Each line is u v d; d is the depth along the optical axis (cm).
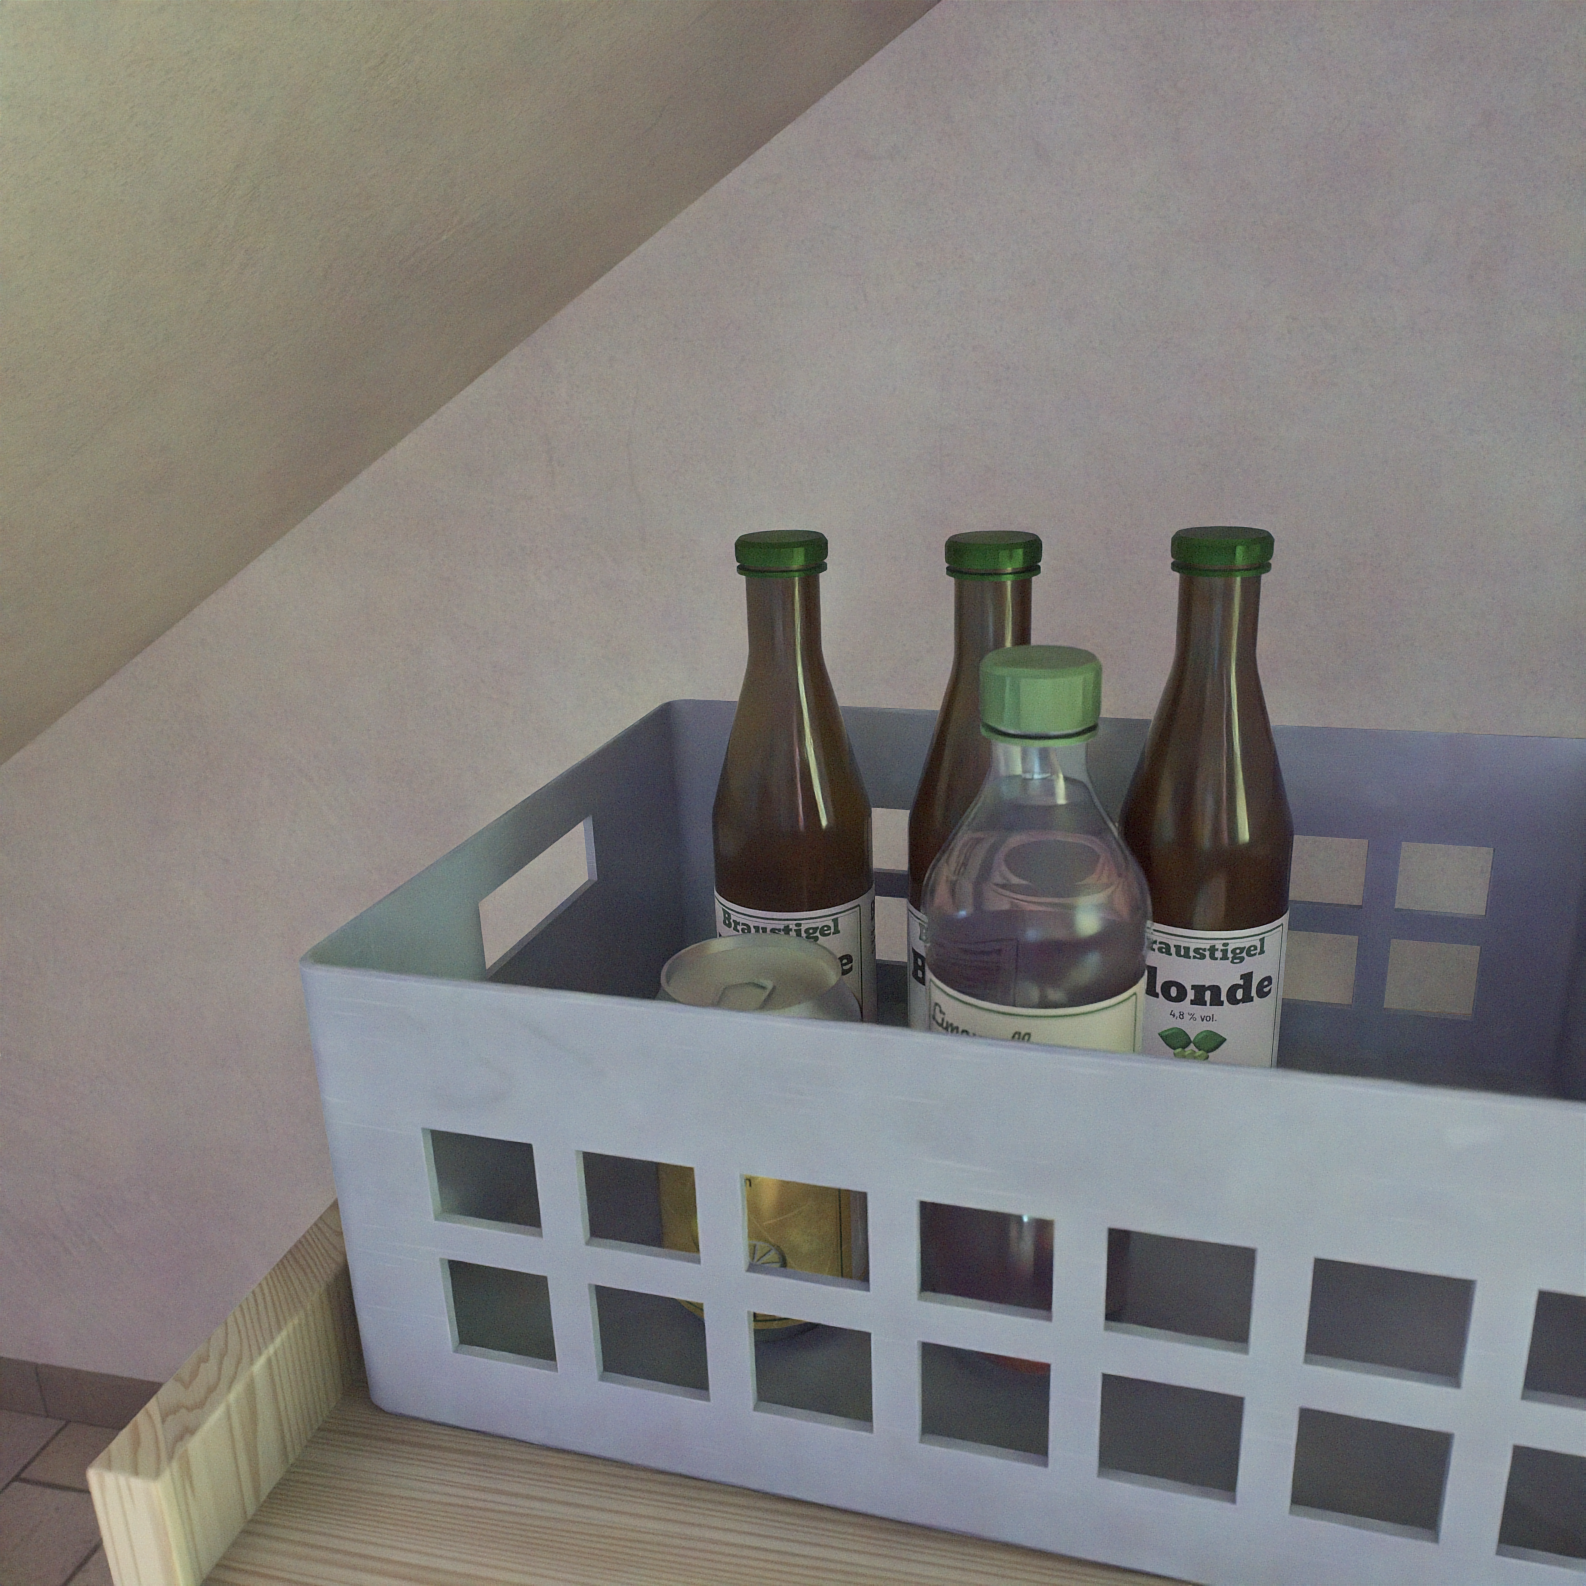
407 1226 39.2
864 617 119.3
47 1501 164.4
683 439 118.1
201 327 74.5
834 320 112.0
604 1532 37.7
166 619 131.5
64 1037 156.7
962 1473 36.3
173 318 71.3
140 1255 165.0
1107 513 111.9
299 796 138.8
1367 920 56.5
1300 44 98.5
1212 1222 31.9
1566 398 101.7
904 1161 33.8
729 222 111.5
